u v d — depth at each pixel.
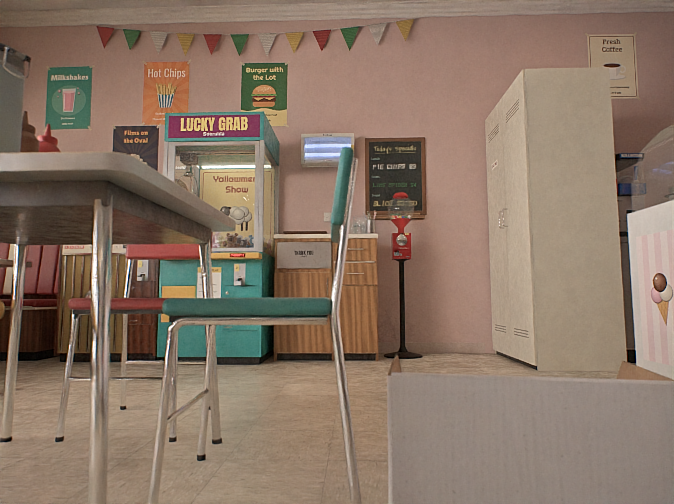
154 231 1.259
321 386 2.472
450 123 4.098
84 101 4.235
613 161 3.073
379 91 4.149
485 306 3.936
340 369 1.024
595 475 0.951
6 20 4.300
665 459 0.928
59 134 4.215
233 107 4.182
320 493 1.126
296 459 1.362
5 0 4.103
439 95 4.126
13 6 4.188
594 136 3.093
